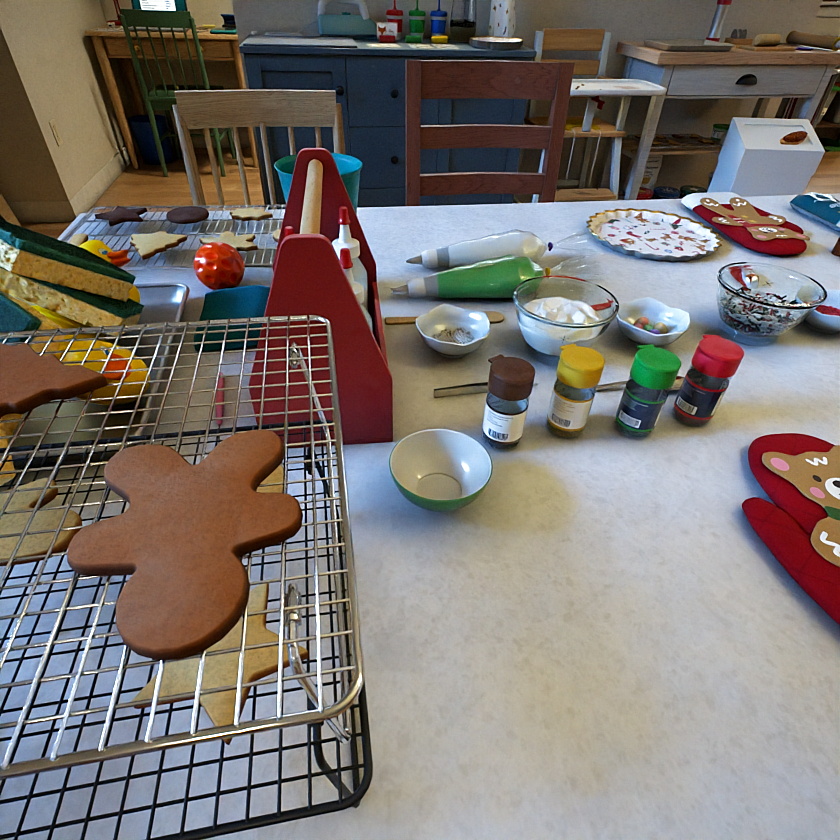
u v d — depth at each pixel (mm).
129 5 3582
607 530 450
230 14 3562
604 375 624
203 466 233
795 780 314
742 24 2713
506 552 430
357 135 2349
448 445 487
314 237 388
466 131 1358
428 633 375
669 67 2385
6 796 298
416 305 741
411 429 541
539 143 1388
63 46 2973
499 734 327
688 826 295
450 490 473
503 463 507
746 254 909
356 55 2165
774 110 3007
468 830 291
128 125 3851
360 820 293
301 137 2327
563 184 2977
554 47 2534
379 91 2256
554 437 538
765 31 2750
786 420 569
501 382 467
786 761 321
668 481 495
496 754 319
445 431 482
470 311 664
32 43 2653
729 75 2445
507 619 385
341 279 410
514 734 328
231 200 3278
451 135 1356
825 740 331
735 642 377
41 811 293
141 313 700
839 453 499
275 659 260
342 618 281
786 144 2371
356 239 637
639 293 787
